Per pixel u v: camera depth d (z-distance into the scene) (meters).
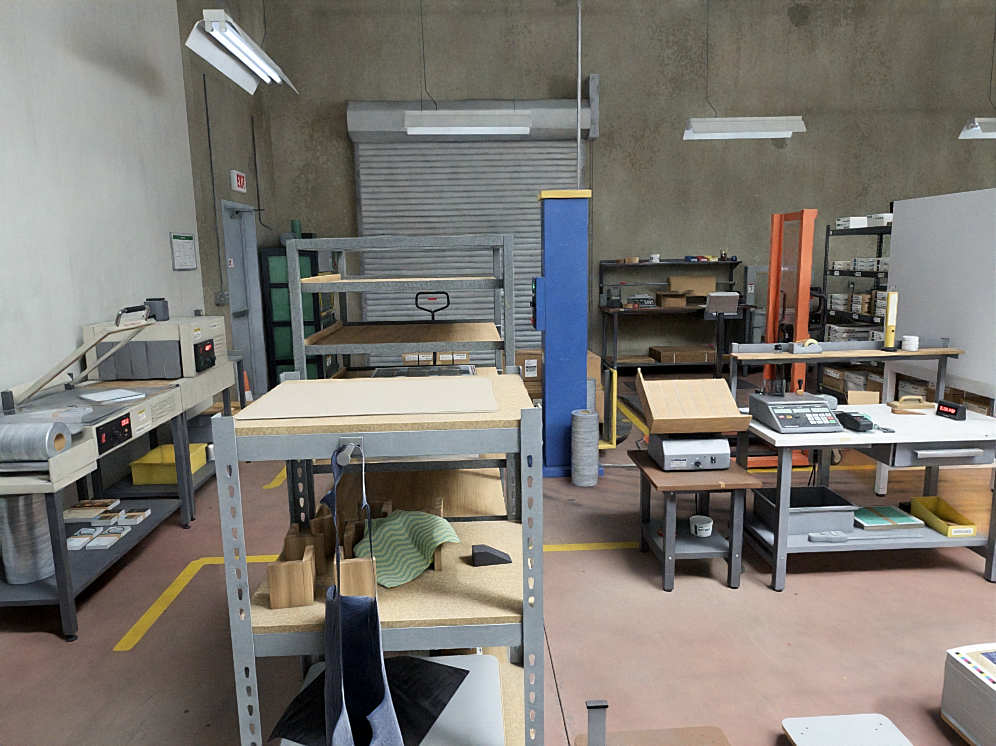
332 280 2.076
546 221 4.470
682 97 8.399
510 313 1.659
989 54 8.477
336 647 1.167
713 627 2.775
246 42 3.746
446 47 8.179
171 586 3.216
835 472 4.677
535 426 1.172
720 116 8.457
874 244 8.814
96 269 4.277
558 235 4.489
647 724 2.211
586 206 4.466
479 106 7.930
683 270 8.759
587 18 8.195
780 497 2.977
